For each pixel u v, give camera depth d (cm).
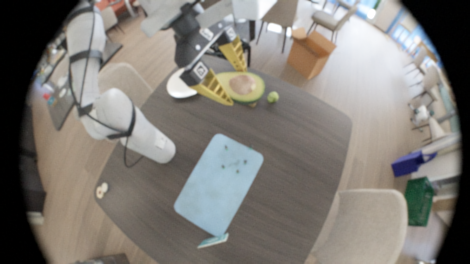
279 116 54.8
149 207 45.6
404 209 34.6
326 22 132.3
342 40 188.9
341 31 201.2
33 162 112.8
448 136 60.3
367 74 164.0
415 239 93.1
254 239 43.0
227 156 50.4
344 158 50.0
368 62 174.5
